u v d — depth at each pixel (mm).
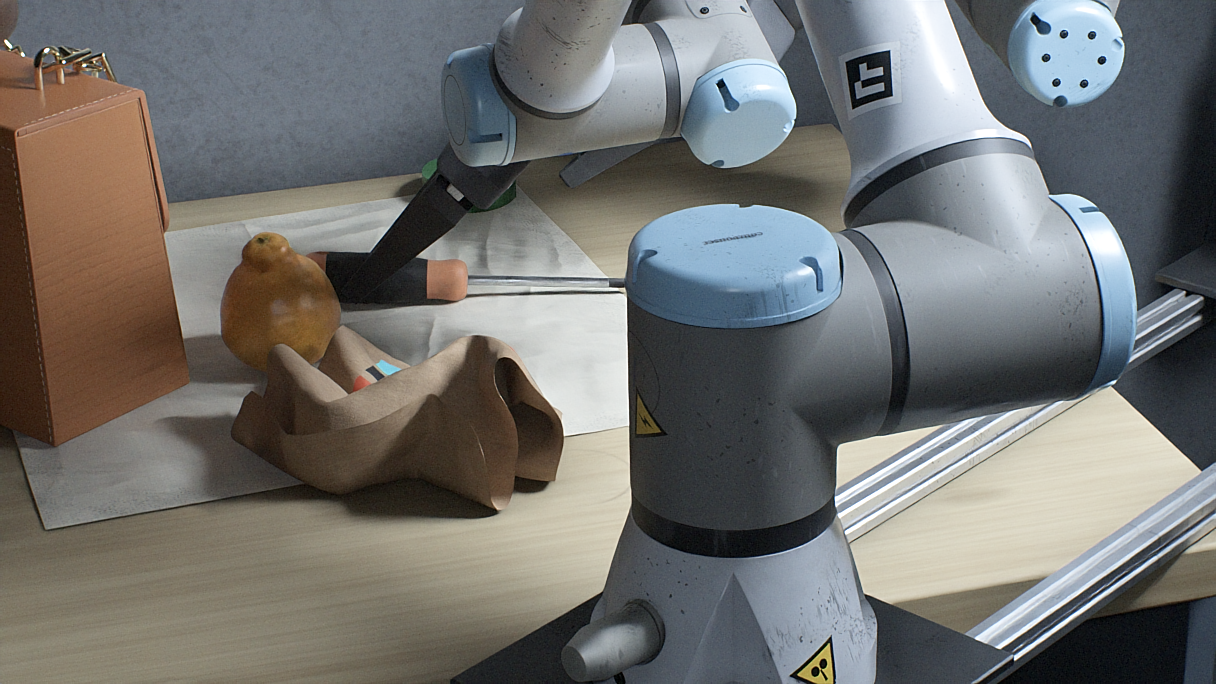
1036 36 1484
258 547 1358
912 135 1161
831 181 1804
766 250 1097
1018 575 1317
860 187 1167
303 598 1310
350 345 1481
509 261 1687
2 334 1455
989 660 1194
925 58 1181
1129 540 1311
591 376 1532
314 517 1386
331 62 1788
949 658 1197
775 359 1086
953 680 1180
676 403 1099
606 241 1716
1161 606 1438
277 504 1400
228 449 1456
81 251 1443
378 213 1766
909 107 1172
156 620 1294
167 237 1736
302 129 1801
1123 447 1439
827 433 1118
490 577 1325
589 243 1714
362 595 1312
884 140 1170
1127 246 2021
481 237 1725
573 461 1437
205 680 1243
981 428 1417
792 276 1078
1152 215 2016
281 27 1769
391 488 1413
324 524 1379
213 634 1281
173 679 1245
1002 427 1431
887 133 1171
